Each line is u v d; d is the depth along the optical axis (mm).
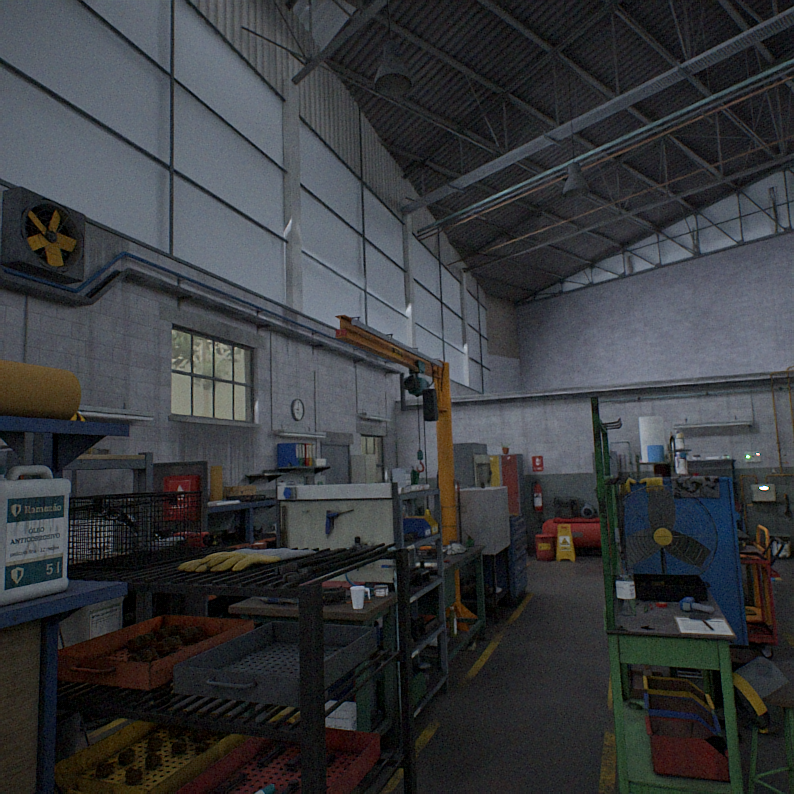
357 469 10318
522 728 3854
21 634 1450
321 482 9057
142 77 6547
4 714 1398
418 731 3866
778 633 5694
